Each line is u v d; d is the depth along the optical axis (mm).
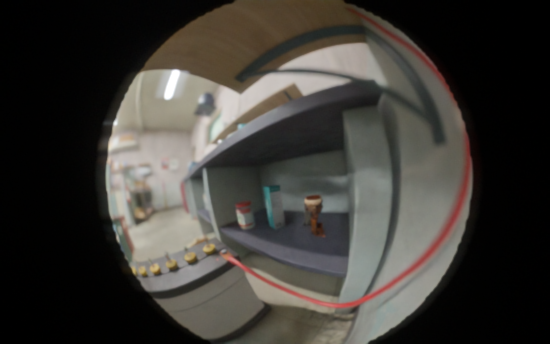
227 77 147
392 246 143
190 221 1420
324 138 377
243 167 865
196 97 1553
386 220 152
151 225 812
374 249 162
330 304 111
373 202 167
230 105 1279
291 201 868
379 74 99
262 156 588
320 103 165
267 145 390
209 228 1116
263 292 386
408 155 107
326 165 702
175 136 2357
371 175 167
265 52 109
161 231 793
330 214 672
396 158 153
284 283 459
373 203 167
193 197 1003
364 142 168
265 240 463
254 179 965
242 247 733
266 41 84
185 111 1795
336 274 227
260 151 466
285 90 592
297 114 195
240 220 583
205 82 1272
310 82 677
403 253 90
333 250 330
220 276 184
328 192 709
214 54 76
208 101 1386
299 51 114
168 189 2150
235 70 136
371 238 168
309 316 212
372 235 167
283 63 144
